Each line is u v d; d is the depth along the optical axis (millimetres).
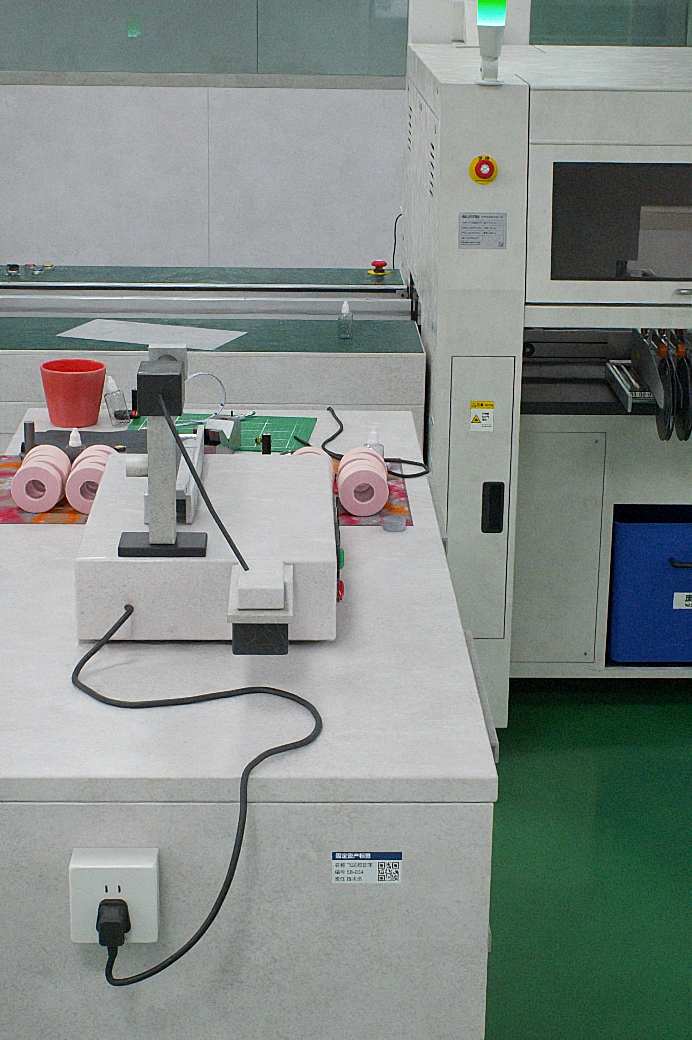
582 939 3687
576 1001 3477
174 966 2022
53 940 2009
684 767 4437
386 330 4517
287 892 2001
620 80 4205
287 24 8311
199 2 8275
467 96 4069
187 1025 2042
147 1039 2046
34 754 2004
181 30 8306
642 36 8346
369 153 6643
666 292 4132
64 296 4858
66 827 1973
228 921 2009
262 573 2158
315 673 2227
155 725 2079
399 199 6691
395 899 2007
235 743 2037
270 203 6683
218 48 8331
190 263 6735
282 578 2145
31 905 1997
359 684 2197
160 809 1971
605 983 3537
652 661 4709
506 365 4164
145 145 6615
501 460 4224
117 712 2111
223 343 4355
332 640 2328
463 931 2020
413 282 5113
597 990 3513
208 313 4868
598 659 4685
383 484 2790
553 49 5122
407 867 1997
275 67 8361
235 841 1929
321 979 2031
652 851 4037
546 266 4117
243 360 4288
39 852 1980
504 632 4342
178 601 2281
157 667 2238
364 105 6597
